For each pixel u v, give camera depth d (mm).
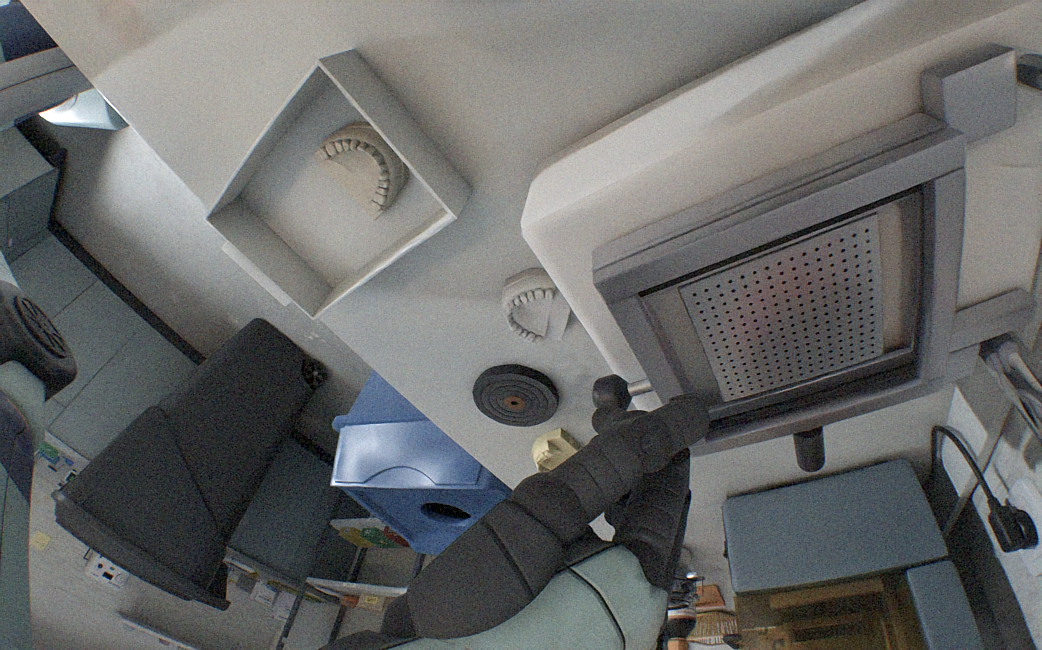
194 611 2075
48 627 1423
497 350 431
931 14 114
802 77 142
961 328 168
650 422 115
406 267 377
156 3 236
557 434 500
